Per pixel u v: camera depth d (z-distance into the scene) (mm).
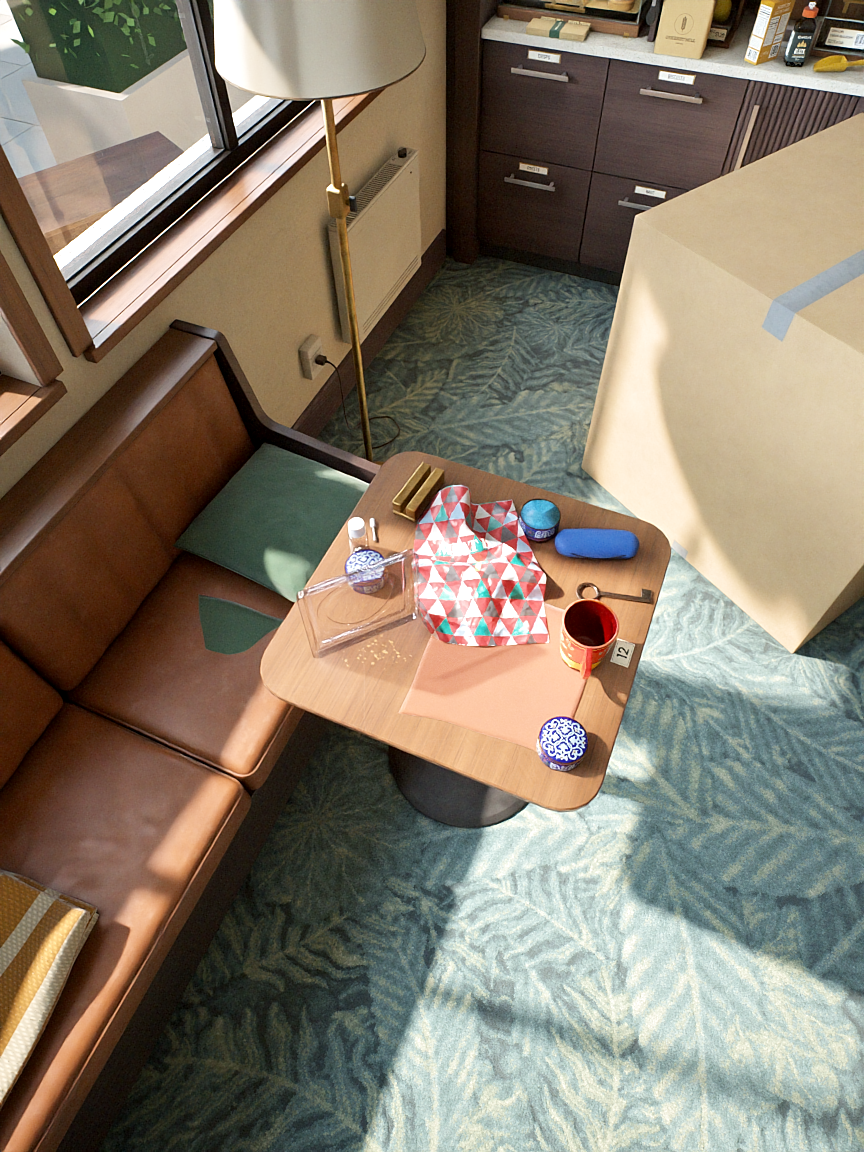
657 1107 1518
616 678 1282
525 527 1437
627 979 1653
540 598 1372
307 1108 1524
